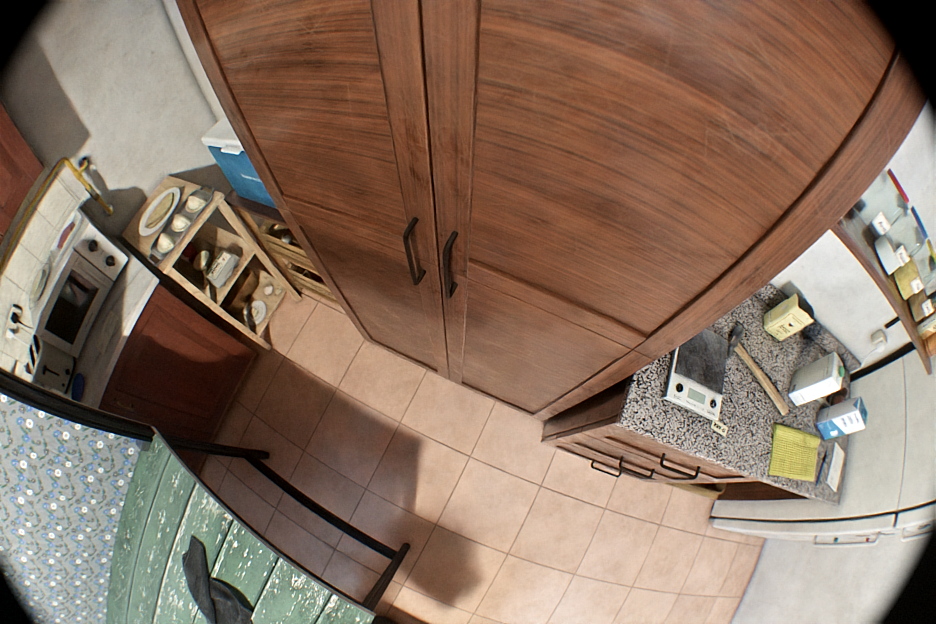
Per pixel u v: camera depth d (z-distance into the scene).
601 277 0.451
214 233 1.312
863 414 0.381
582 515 1.306
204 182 1.306
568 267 0.469
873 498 0.280
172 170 1.079
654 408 0.631
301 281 1.635
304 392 1.541
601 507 1.316
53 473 0.304
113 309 0.733
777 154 0.167
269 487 1.342
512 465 1.414
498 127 0.315
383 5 0.210
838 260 0.454
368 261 0.769
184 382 1.080
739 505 1.029
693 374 0.628
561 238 0.424
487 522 1.310
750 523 0.888
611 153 0.279
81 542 0.348
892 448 0.277
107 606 0.351
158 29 0.553
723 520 1.081
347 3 0.219
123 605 0.389
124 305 0.738
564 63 0.218
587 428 0.853
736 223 0.255
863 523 0.273
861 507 0.321
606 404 0.782
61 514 0.298
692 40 0.140
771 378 0.642
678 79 0.177
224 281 1.164
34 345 0.468
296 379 1.566
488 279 0.587
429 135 0.361
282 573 0.575
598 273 0.447
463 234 0.504
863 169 0.096
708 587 1.048
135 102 0.690
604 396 0.825
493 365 1.030
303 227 0.761
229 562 0.568
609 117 0.245
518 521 1.309
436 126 0.338
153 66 0.663
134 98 0.673
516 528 1.295
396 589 1.170
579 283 0.489
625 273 0.418
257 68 0.330
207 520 0.609
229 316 1.251
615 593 1.121
